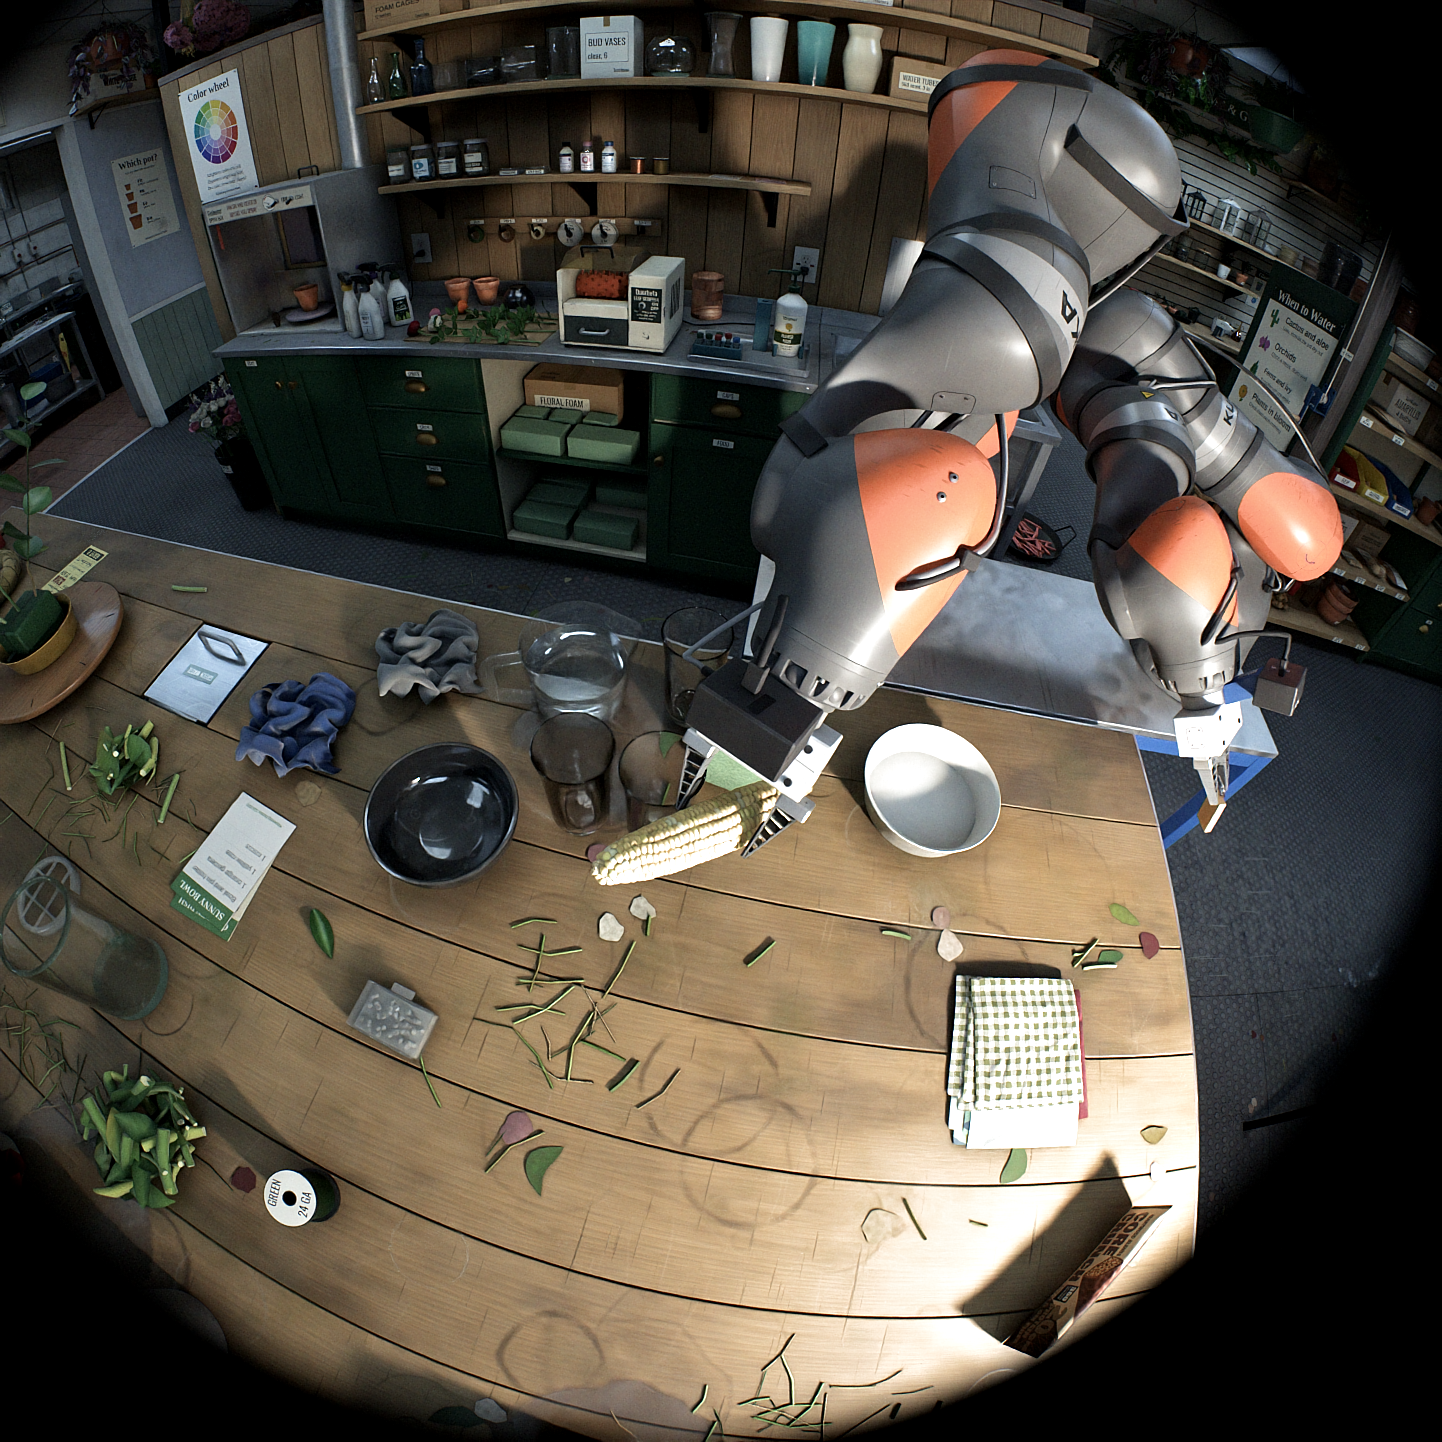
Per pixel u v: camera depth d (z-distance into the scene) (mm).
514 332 1786
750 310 1987
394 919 558
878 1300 295
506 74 1584
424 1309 291
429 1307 293
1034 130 317
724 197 1754
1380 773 1460
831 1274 319
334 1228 333
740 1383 250
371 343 1823
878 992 506
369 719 737
